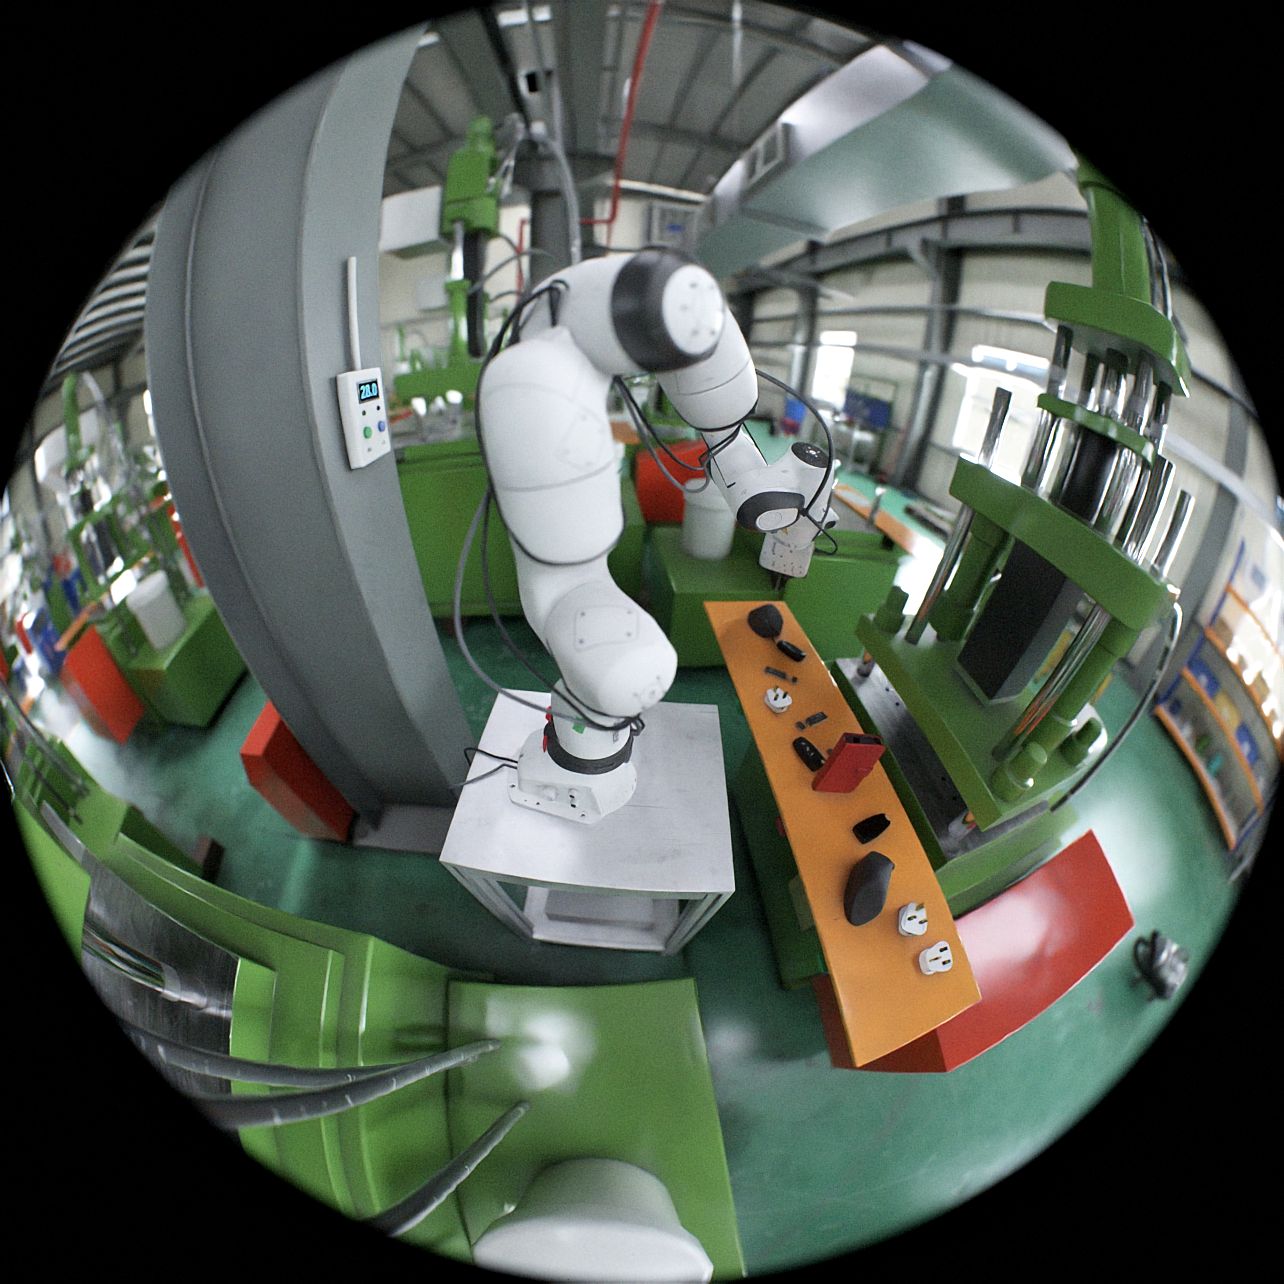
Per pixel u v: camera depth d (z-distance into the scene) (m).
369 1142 0.135
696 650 1.935
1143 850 0.896
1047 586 0.456
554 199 3.014
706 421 0.422
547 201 3.020
